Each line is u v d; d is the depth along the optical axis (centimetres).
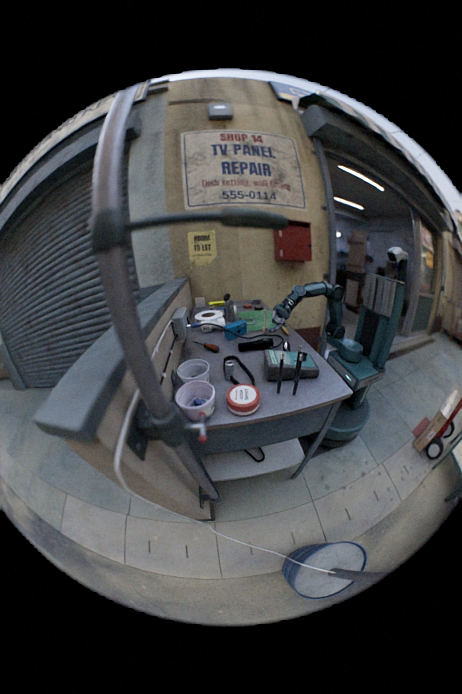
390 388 125.6
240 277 130.3
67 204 72.4
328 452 92.2
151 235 105.1
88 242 101.0
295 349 67.1
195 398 43.1
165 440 24.4
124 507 63.3
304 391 46.8
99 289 124.3
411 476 45.8
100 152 5.5
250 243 117.6
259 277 131.7
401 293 48.2
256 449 79.6
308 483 76.7
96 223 9.9
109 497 66.8
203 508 49.0
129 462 19.4
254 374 56.2
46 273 100.4
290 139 64.4
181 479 39.2
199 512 44.0
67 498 51.6
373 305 69.0
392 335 58.5
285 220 18.7
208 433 44.4
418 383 116.0
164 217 13.6
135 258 111.6
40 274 97.8
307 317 153.4
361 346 77.2
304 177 87.8
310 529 49.4
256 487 81.0
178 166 78.0
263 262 125.9
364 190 172.0
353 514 47.5
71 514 41.4
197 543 49.5
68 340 141.3
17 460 49.6
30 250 78.4
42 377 157.3
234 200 99.1
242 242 116.8
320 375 51.7
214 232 110.8
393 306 54.4
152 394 20.5
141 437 24.7
